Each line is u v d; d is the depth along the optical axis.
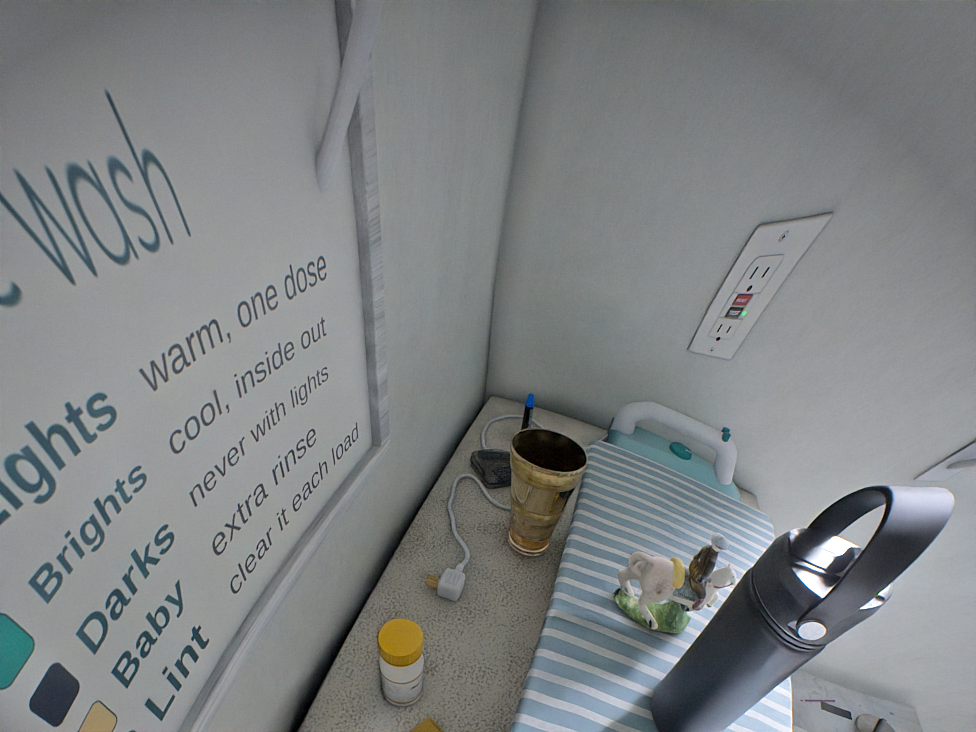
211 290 0.174
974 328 0.505
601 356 0.649
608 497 0.515
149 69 0.141
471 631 0.560
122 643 0.224
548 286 0.582
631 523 0.496
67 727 0.197
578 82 0.456
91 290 0.134
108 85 0.133
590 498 0.513
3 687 0.153
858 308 0.504
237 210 0.173
